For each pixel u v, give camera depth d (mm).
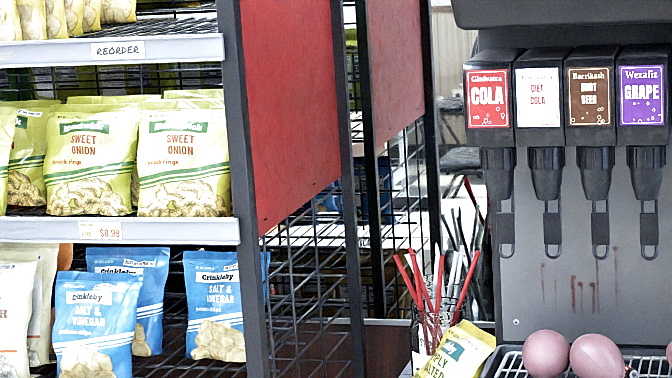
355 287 2230
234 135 1714
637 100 1466
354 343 2253
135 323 1891
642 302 1674
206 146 1804
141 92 2264
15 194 1980
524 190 1686
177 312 2206
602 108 1479
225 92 1704
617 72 1466
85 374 1892
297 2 1973
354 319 2243
